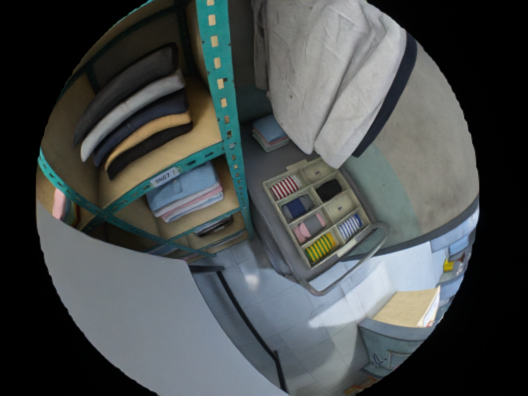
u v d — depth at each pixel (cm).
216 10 7.4
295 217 62.8
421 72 10.2
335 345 94.3
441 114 12.1
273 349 99.5
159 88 17.7
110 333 6.3
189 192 48.5
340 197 67.1
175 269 46.0
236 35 35.7
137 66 14.6
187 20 19.6
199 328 34.2
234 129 29.2
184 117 26.3
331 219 59.7
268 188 68.8
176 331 23.9
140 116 21.1
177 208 53.2
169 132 27.8
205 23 9.0
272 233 60.0
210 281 129.0
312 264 56.8
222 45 13.4
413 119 25.9
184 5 12.3
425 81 11.2
